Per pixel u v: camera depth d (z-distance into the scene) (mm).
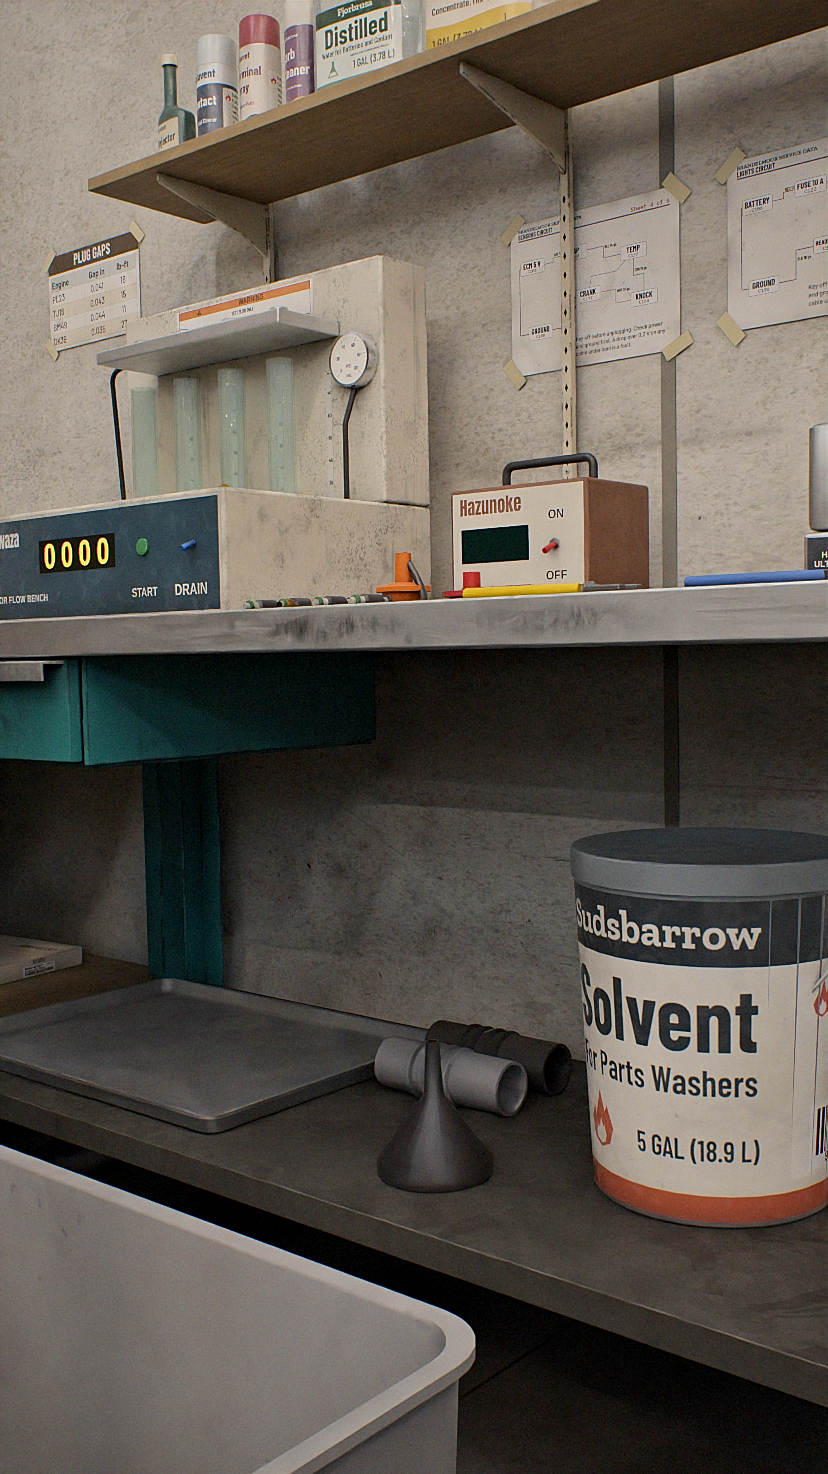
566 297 1970
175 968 2567
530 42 1732
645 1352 1700
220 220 2267
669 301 1890
